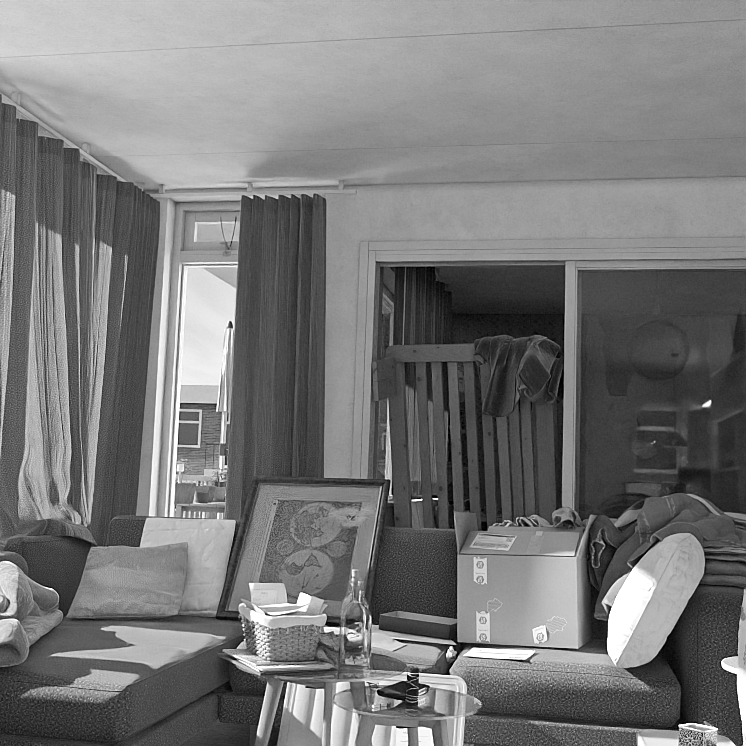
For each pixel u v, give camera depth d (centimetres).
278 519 430.4
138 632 354.4
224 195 558.7
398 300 613.9
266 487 443.2
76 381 465.2
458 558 364.9
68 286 469.2
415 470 643.1
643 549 339.4
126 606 383.5
